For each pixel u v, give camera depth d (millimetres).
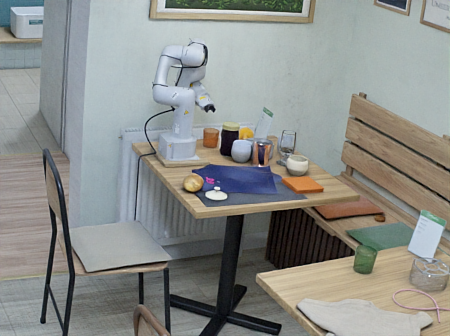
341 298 2005
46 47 5259
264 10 3320
